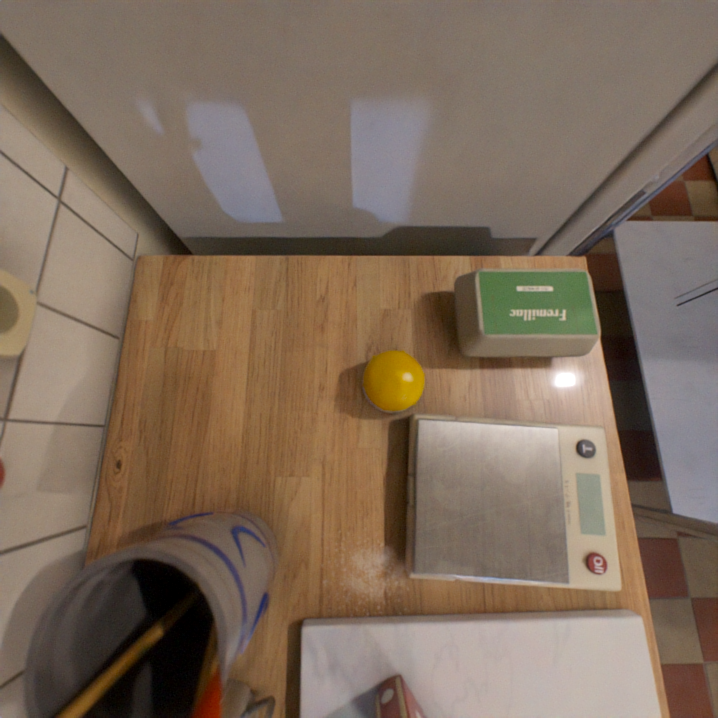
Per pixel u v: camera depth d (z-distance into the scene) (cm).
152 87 28.9
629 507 37.1
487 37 25.4
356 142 34.2
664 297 116.2
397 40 25.5
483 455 34.8
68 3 23.3
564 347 35.7
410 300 42.7
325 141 34.1
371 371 35.2
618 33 25.2
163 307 42.1
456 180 39.3
